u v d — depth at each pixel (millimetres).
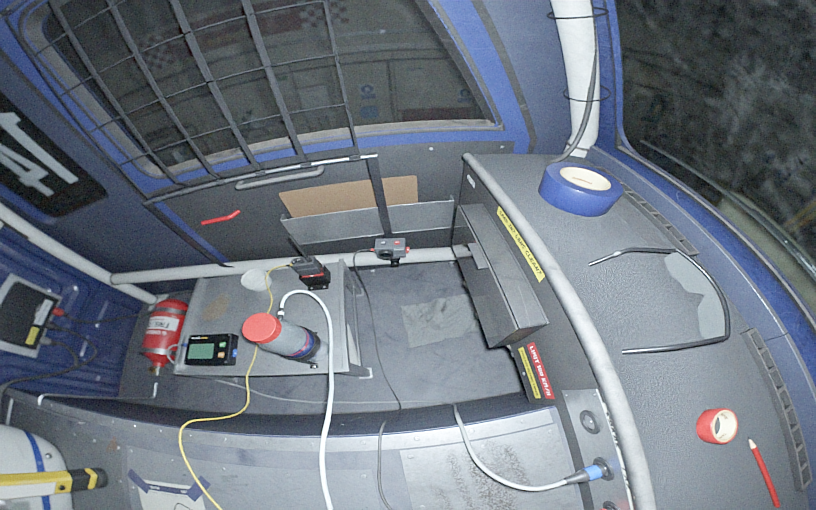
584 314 239
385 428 329
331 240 752
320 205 622
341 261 728
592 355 214
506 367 743
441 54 1888
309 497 216
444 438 275
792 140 1374
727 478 96
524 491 216
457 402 675
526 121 464
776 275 204
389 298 922
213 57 1444
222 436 265
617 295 254
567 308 252
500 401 507
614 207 359
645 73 1893
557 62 319
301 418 536
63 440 192
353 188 587
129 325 823
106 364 647
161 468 212
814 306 400
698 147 3052
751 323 205
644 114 2552
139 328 837
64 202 2078
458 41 281
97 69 980
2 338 252
